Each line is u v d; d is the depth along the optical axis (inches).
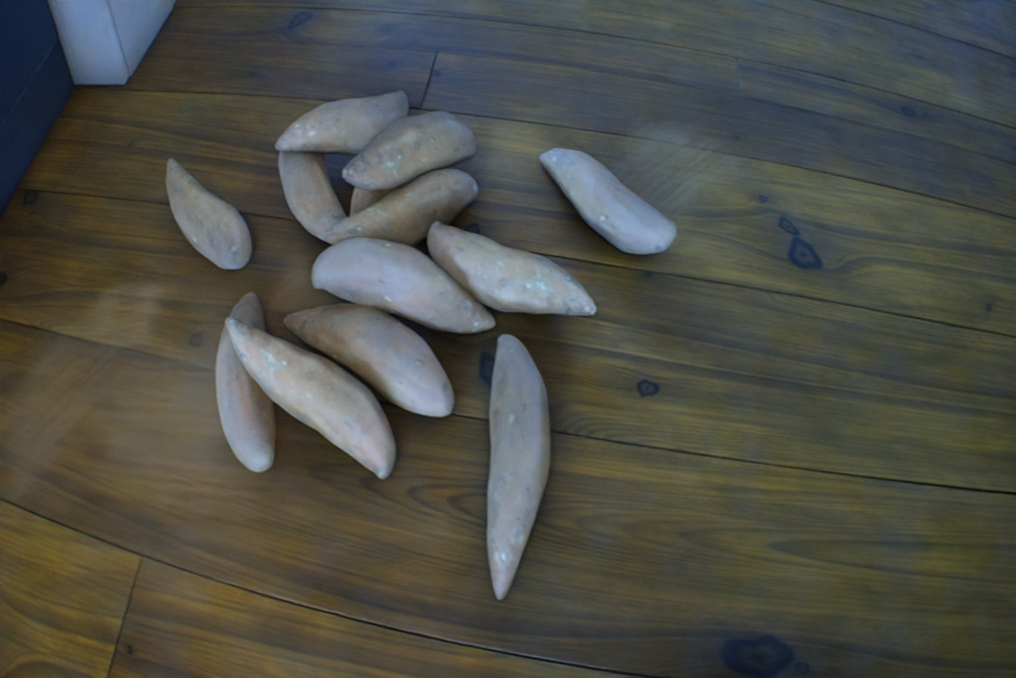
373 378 27.21
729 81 38.20
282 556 24.68
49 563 24.00
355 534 25.17
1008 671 21.68
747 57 39.42
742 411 27.68
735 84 38.08
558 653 23.06
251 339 25.62
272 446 25.50
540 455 24.64
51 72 36.42
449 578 24.39
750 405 27.81
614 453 26.82
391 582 24.29
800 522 25.23
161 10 41.51
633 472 26.42
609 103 36.99
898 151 35.75
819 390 28.12
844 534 24.90
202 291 30.77
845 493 25.75
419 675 22.67
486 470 26.49
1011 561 23.85
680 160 34.86
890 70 39.57
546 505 25.78
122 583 23.84
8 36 32.19
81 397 27.88
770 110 37.03
